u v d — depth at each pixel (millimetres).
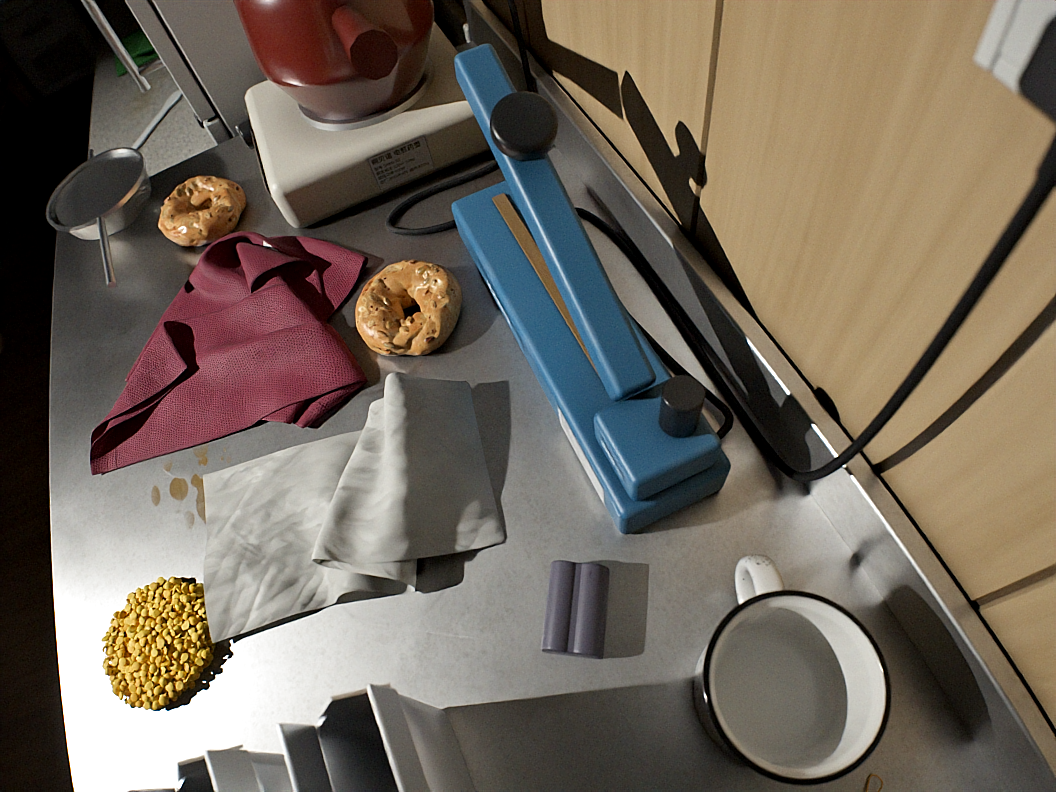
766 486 410
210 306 555
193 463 479
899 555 327
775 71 282
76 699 398
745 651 357
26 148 2397
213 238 591
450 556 415
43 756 1179
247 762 267
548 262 378
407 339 482
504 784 345
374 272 551
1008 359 225
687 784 333
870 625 359
